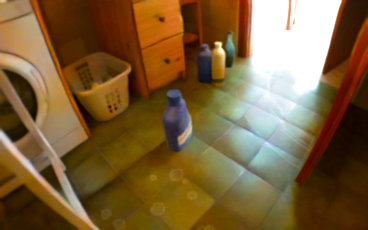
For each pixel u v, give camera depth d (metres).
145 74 1.176
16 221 0.703
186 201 0.783
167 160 0.948
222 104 1.222
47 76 0.765
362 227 0.586
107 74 1.415
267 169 0.856
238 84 1.370
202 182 0.845
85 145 1.053
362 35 0.362
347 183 0.726
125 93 1.190
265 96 1.249
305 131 0.998
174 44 1.229
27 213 0.732
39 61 0.709
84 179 0.884
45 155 0.897
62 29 1.187
